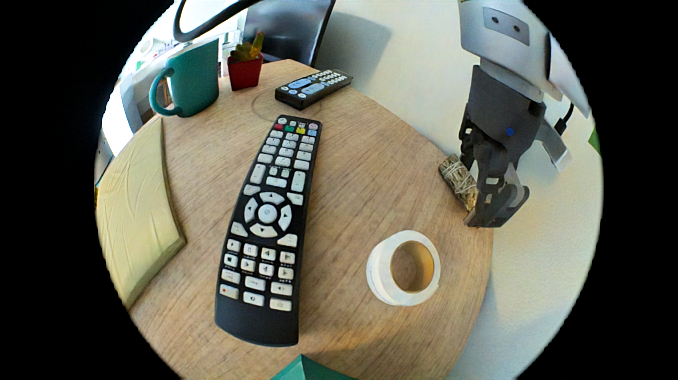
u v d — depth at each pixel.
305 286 0.099
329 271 0.110
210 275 0.077
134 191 0.057
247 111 0.168
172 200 0.088
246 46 0.141
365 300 0.105
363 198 0.152
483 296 0.128
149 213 0.062
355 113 0.225
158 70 0.454
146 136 0.085
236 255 0.076
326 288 0.103
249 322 0.056
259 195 0.103
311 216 0.129
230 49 0.414
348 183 0.156
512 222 0.169
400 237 0.118
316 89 0.195
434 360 0.077
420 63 0.451
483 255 0.162
